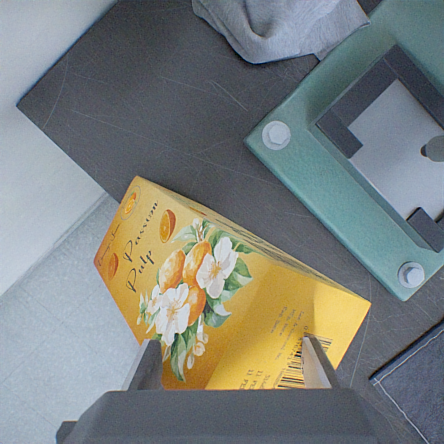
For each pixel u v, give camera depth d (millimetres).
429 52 369
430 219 351
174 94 378
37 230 887
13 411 1318
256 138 366
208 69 378
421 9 364
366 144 345
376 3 382
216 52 377
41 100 370
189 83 378
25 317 1288
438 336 419
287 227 399
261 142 367
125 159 381
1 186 513
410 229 363
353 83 348
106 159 380
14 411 1319
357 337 417
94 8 354
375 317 416
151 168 384
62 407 1329
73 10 331
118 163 381
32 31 310
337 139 338
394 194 352
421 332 421
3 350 1295
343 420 124
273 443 117
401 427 431
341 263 407
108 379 1329
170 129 381
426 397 425
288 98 365
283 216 398
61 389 1322
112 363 1325
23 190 595
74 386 1324
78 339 1308
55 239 1175
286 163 370
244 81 381
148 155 382
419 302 418
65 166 667
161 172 385
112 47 370
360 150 345
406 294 392
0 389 1307
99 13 368
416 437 434
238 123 385
